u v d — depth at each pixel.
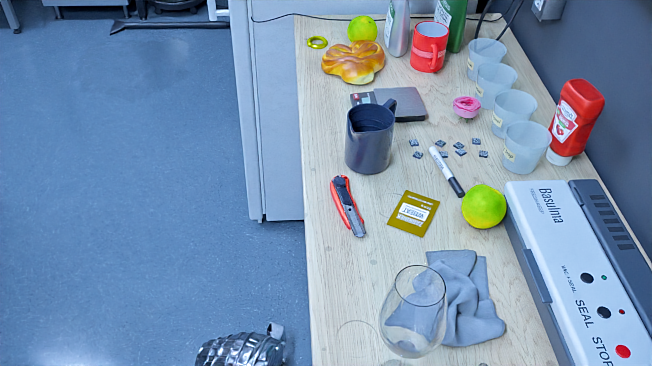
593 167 1.136
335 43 1.456
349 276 0.925
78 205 2.259
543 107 1.278
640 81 1.001
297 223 2.220
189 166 2.441
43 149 2.495
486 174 1.112
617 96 1.072
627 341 0.762
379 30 1.510
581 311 0.794
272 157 1.957
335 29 1.508
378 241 0.981
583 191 0.971
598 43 1.132
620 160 1.068
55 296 1.949
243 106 1.803
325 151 1.149
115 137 2.567
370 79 1.321
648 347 0.756
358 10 1.604
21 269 2.027
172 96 2.805
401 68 1.379
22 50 3.073
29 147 2.502
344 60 1.323
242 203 2.290
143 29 3.269
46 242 2.119
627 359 0.743
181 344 1.830
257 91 1.848
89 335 1.845
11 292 1.956
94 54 3.063
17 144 2.515
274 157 1.958
